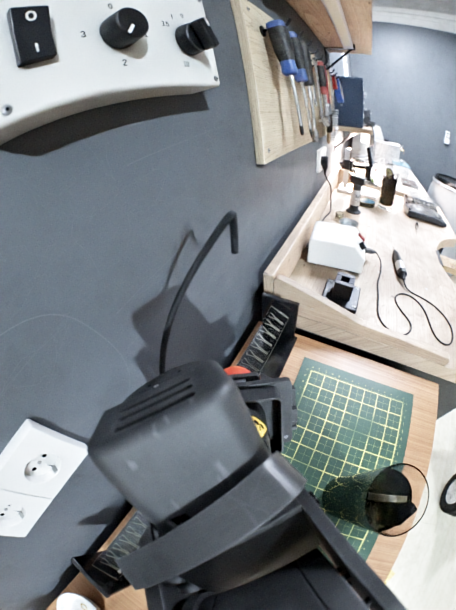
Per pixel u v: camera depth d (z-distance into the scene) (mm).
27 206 98
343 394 324
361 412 296
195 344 322
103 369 190
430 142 1361
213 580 52
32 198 99
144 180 165
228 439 61
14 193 88
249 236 365
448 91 773
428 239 541
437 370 300
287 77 268
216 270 309
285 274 470
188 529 52
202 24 73
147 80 92
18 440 116
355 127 738
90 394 183
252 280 433
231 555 52
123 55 70
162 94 128
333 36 321
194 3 69
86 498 199
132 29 52
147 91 105
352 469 243
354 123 720
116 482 54
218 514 53
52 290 131
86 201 131
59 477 151
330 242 460
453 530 384
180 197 207
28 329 122
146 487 56
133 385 232
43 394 140
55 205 114
